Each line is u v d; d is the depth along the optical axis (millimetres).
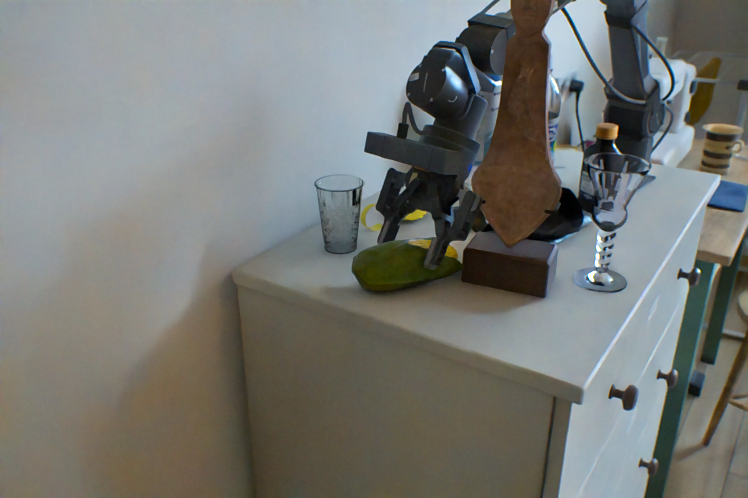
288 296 890
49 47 667
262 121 944
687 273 1181
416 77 826
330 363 901
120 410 850
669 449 1708
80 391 793
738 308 1820
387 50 1160
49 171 697
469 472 830
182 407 942
